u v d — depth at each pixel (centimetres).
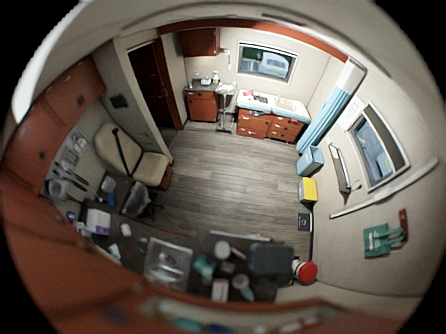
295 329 22.6
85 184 91.3
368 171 87.1
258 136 258.9
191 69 195.5
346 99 107.8
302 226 187.6
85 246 32.0
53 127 32.6
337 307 21.2
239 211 197.9
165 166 182.0
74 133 68.7
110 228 91.3
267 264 69.5
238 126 246.7
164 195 203.5
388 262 34.5
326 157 174.6
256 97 198.7
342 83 92.5
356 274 65.8
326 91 149.7
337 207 134.4
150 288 33.5
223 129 256.9
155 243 92.4
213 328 27.6
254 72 191.4
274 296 74.9
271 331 26.8
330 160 163.5
